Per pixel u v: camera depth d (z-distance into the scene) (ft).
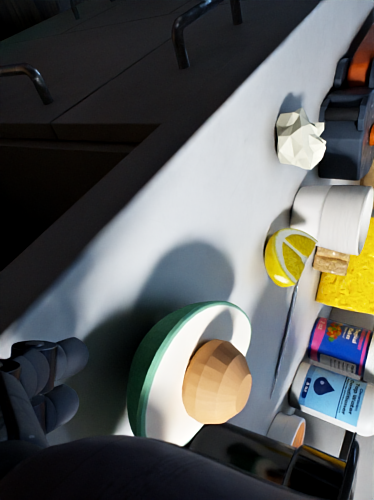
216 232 0.761
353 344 1.674
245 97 0.756
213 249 0.764
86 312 0.492
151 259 0.591
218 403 0.516
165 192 0.588
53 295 0.441
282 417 1.477
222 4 1.776
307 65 1.030
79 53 1.785
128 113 1.023
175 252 0.646
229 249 0.829
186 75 1.133
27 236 1.763
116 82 1.270
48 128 1.160
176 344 0.507
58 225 0.532
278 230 0.996
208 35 1.412
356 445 0.675
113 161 1.053
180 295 0.688
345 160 1.253
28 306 0.423
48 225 1.562
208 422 0.541
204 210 0.703
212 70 1.105
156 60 1.343
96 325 0.513
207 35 1.416
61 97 1.310
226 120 0.708
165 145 0.631
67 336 0.472
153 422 0.494
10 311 0.424
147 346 0.504
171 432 0.543
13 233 1.828
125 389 0.598
